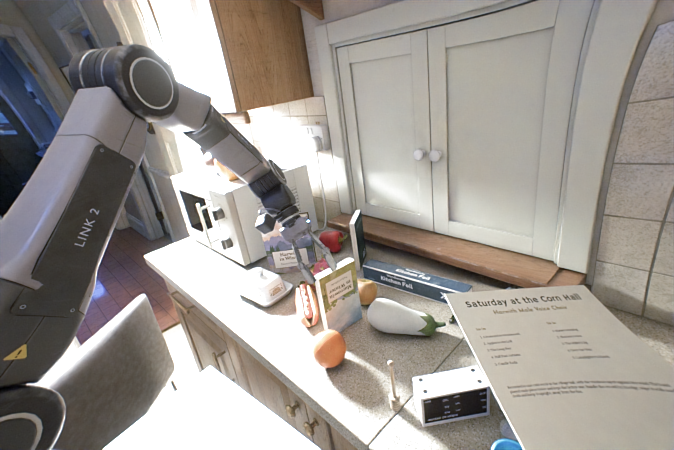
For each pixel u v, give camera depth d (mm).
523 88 824
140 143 417
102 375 1330
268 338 910
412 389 712
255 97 1156
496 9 798
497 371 594
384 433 638
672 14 657
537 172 868
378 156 1211
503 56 831
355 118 1214
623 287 817
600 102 719
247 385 1210
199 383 804
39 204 354
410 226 1216
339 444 819
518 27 785
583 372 614
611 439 544
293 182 1328
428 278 966
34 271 333
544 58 778
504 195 946
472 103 919
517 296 727
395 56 1029
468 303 698
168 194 3070
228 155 574
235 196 1178
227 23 1054
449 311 907
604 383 605
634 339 682
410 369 758
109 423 1357
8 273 324
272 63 1175
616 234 786
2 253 340
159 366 1628
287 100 1240
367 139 1219
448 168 1034
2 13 3828
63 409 354
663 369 645
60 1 2999
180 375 2124
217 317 1028
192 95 487
